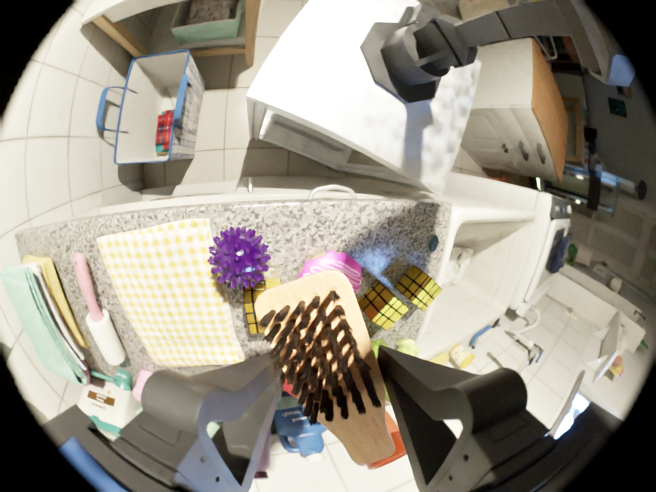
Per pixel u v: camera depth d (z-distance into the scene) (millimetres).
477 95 871
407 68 311
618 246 1059
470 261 972
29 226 139
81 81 210
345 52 318
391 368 82
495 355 637
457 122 449
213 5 458
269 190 551
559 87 1507
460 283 1009
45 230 141
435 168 469
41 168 163
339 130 372
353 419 85
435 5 931
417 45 274
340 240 339
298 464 323
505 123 823
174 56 468
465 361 566
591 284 782
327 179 919
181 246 256
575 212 1843
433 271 442
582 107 1088
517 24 90
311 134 853
